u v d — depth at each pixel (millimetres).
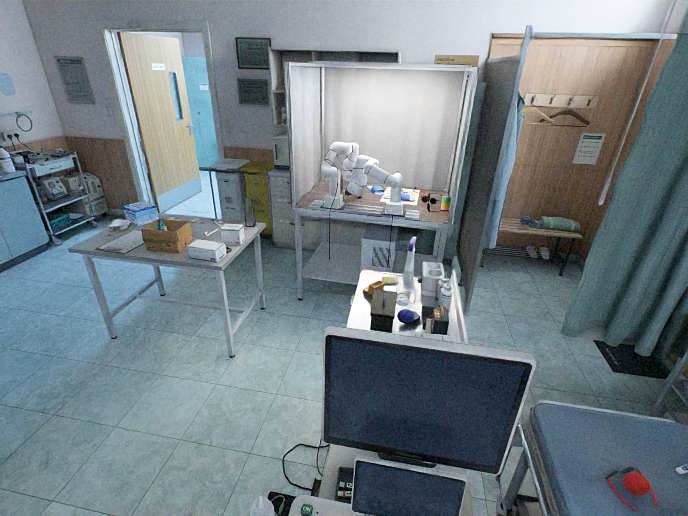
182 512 1656
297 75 2583
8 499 1685
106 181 4603
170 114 4880
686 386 1834
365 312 1680
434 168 3208
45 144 4198
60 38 3905
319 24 3410
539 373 2485
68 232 4313
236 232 2365
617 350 2709
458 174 2396
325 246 3633
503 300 3271
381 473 823
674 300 1945
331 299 3212
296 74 2559
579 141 3438
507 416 792
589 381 2432
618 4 2964
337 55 3493
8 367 2405
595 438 1249
